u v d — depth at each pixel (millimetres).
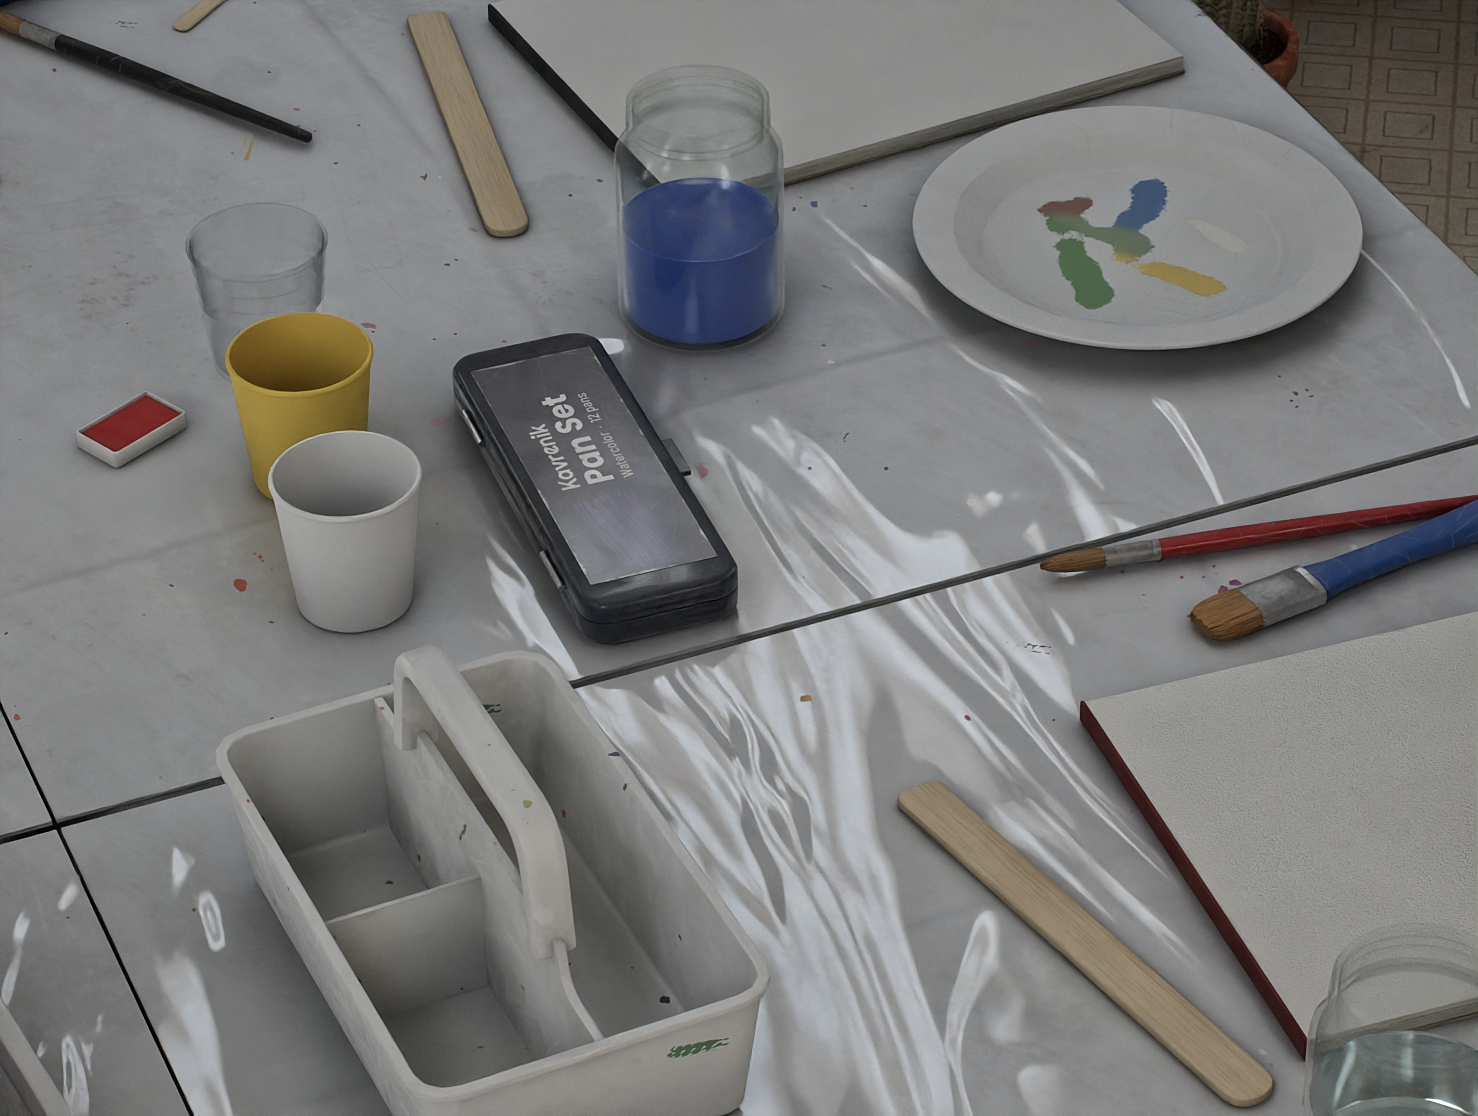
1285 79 3564
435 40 2366
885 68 2325
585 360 2080
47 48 2375
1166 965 1767
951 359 2120
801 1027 1741
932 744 1883
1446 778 1843
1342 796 1834
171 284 2184
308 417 1991
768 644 1940
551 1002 1675
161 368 2124
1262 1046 1728
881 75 2319
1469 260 3513
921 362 2119
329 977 1715
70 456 2064
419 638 1948
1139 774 1848
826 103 2296
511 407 2049
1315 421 2074
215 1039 1739
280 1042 1738
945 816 1836
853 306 2159
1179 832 1817
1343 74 3752
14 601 1974
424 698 1701
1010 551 1994
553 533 1969
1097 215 2217
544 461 2013
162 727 1899
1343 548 1992
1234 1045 1721
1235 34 3572
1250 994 1752
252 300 2171
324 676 1927
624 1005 1745
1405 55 3776
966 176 2224
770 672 1924
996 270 2175
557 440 2027
